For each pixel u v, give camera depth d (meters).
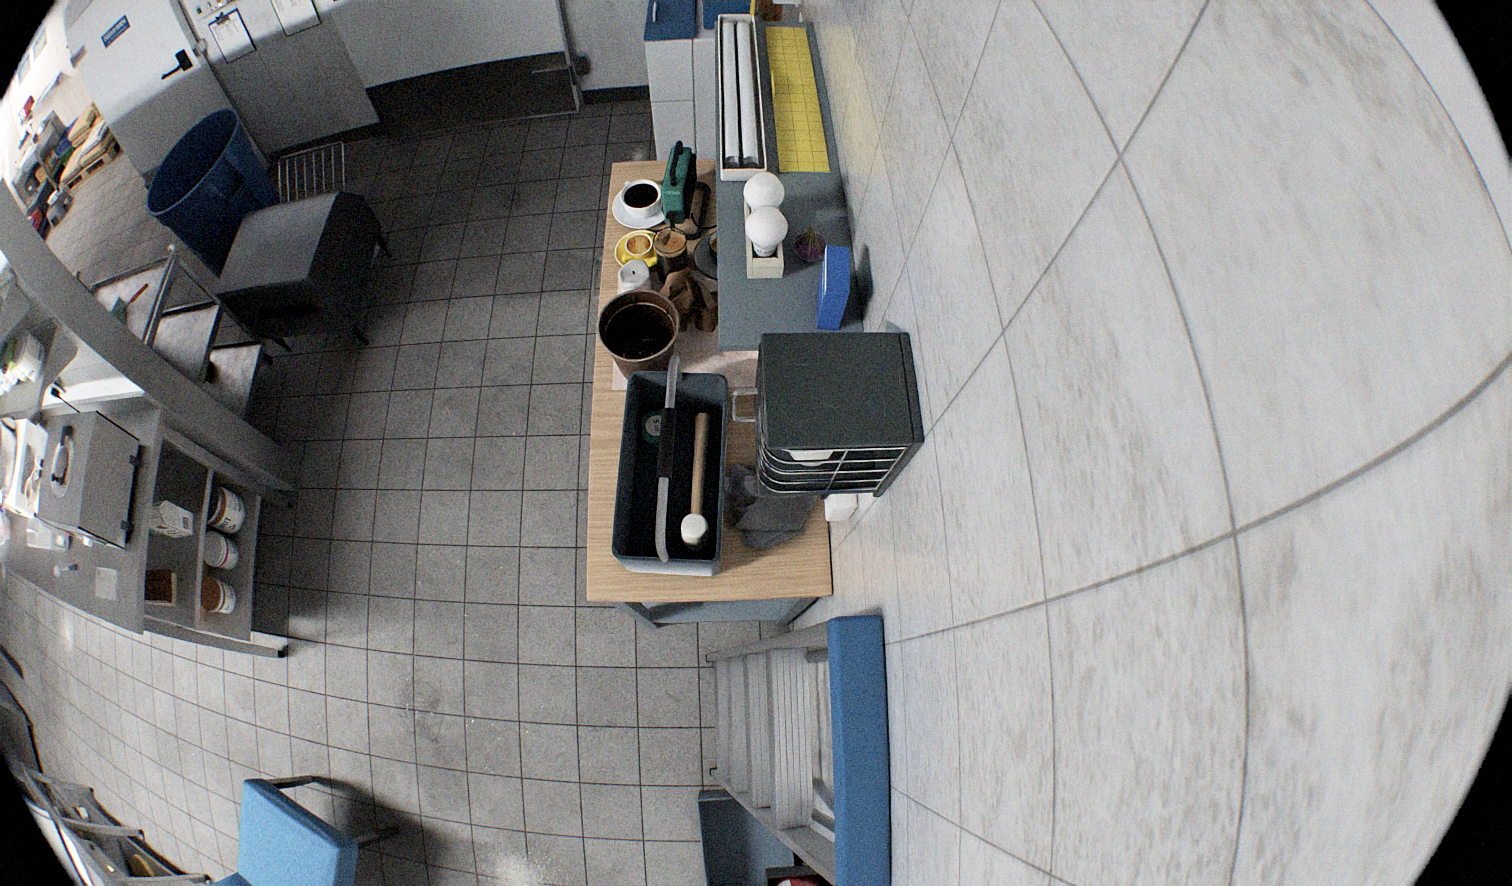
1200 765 0.217
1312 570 0.168
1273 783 0.162
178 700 1.845
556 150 2.833
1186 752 0.231
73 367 1.086
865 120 0.877
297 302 2.046
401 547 2.176
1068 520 0.382
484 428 2.347
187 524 1.583
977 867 0.466
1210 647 0.229
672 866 1.826
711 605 1.939
